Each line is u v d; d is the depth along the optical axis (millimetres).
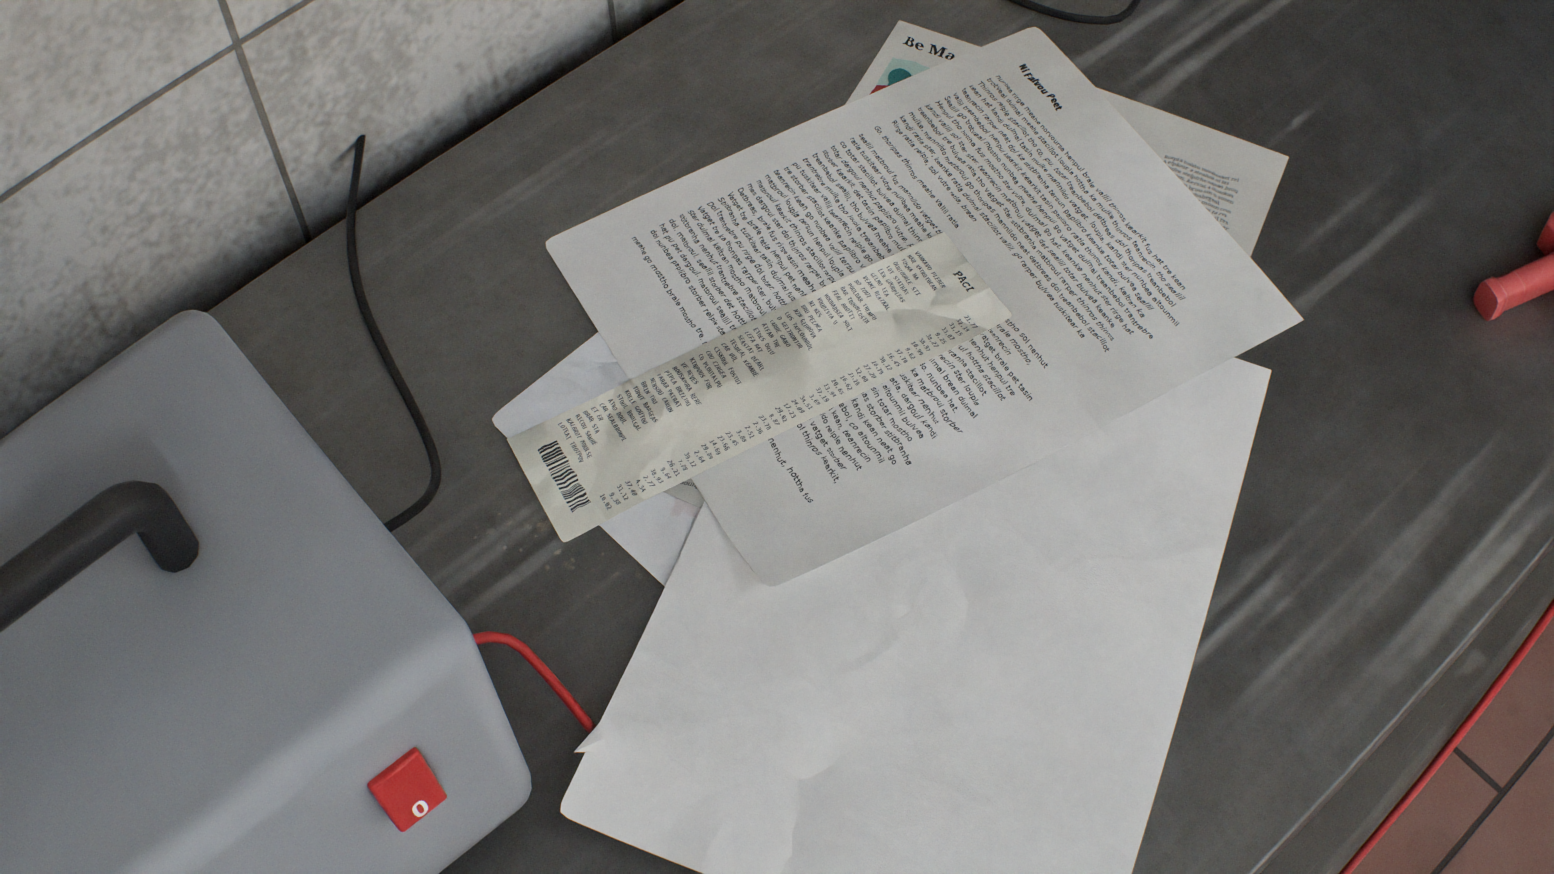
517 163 808
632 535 695
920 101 824
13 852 467
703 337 747
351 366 745
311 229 831
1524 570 682
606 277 767
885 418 723
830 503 700
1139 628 670
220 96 731
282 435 548
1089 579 681
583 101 829
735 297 759
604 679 662
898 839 624
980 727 648
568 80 837
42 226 700
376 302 764
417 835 568
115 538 486
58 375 764
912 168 800
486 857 622
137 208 736
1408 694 652
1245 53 844
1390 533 692
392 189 801
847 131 813
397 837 558
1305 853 728
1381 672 658
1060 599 676
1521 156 808
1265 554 688
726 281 764
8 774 481
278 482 537
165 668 501
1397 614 672
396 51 793
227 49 716
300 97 767
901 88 829
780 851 620
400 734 513
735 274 766
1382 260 771
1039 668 660
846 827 627
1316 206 789
